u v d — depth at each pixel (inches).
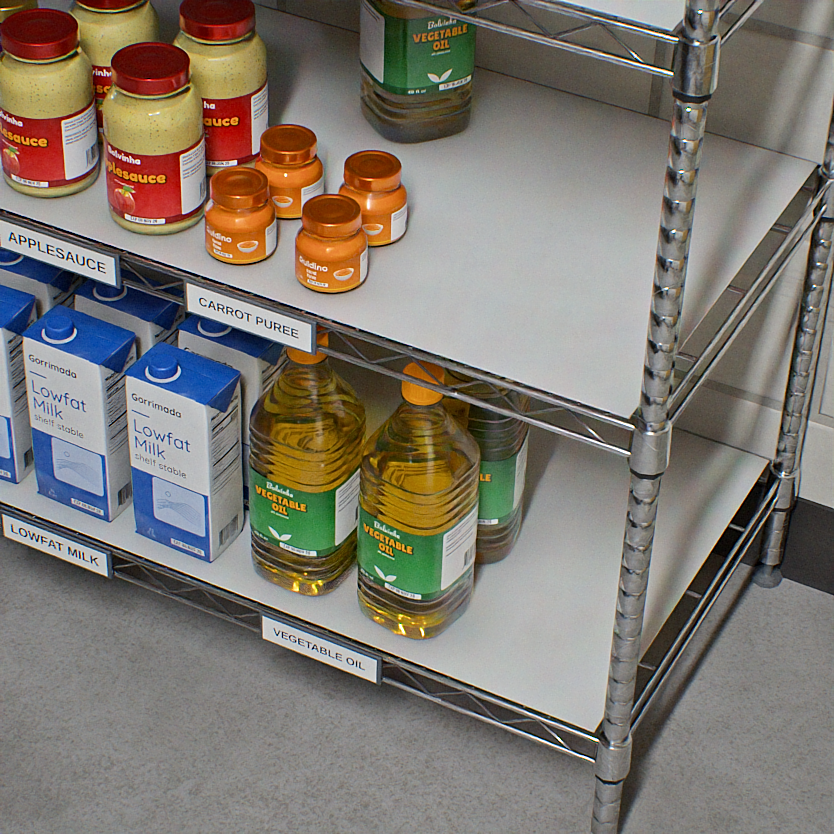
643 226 78.54
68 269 77.72
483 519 83.57
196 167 76.24
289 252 76.63
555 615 83.16
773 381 89.35
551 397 70.89
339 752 85.53
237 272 75.61
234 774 84.50
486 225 78.29
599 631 82.57
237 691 87.89
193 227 77.64
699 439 91.55
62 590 92.08
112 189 76.60
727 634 91.24
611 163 81.72
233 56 77.39
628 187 80.49
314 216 73.62
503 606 83.46
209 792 83.76
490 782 84.57
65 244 77.11
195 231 77.45
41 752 85.07
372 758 85.34
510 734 86.54
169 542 85.23
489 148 82.27
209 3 77.95
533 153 82.09
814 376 88.39
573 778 84.86
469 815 83.27
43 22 76.50
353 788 84.13
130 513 86.91
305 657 89.47
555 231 78.13
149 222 76.59
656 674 81.02
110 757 84.98
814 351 86.31
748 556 94.52
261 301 74.50
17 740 85.51
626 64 62.79
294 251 76.68
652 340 67.63
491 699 79.85
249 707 87.24
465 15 64.48
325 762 85.11
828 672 89.71
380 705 87.53
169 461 82.67
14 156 77.84
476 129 83.29
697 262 76.90
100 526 86.27
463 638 82.06
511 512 83.99
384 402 92.83
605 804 79.96
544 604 83.61
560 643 82.01
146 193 75.88
